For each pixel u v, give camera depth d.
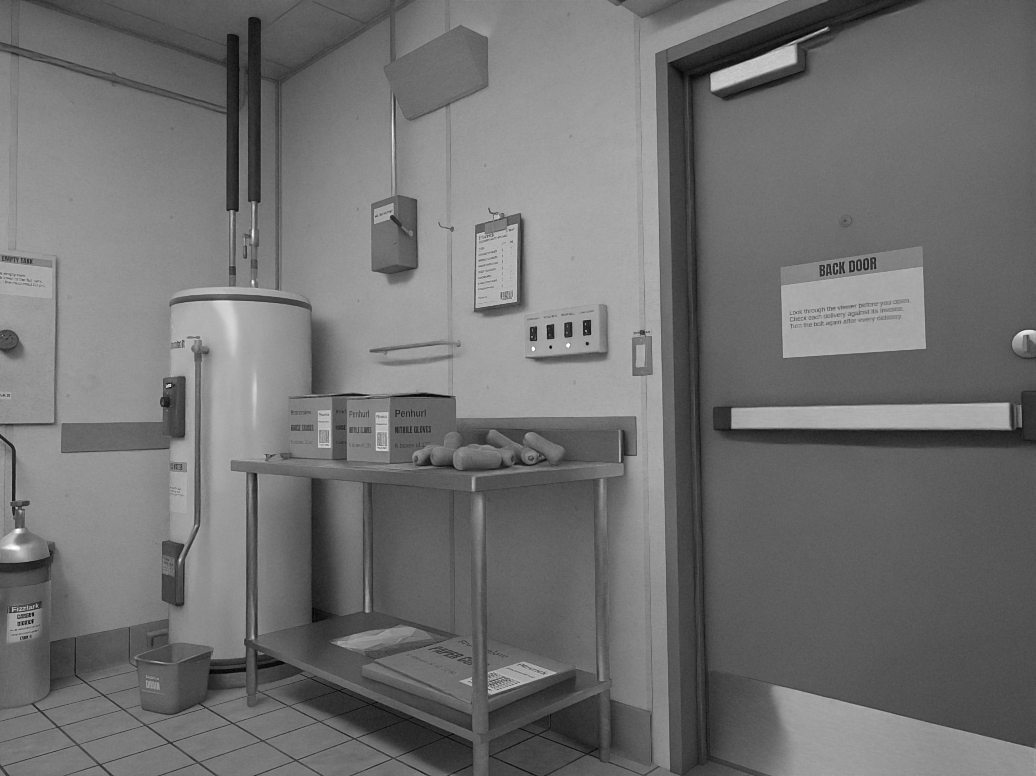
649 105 2.294
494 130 2.759
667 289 2.222
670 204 2.224
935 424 1.768
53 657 3.037
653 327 2.267
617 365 2.356
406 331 3.093
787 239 2.093
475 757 1.891
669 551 2.199
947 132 1.822
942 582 1.810
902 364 1.881
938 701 1.810
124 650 3.227
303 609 3.173
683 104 2.297
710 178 2.261
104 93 3.265
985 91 1.769
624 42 2.363
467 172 2.856
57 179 3.122
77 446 3.133
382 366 3.201
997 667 1.728
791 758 2.053
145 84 3.363
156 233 3.399
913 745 1.845
